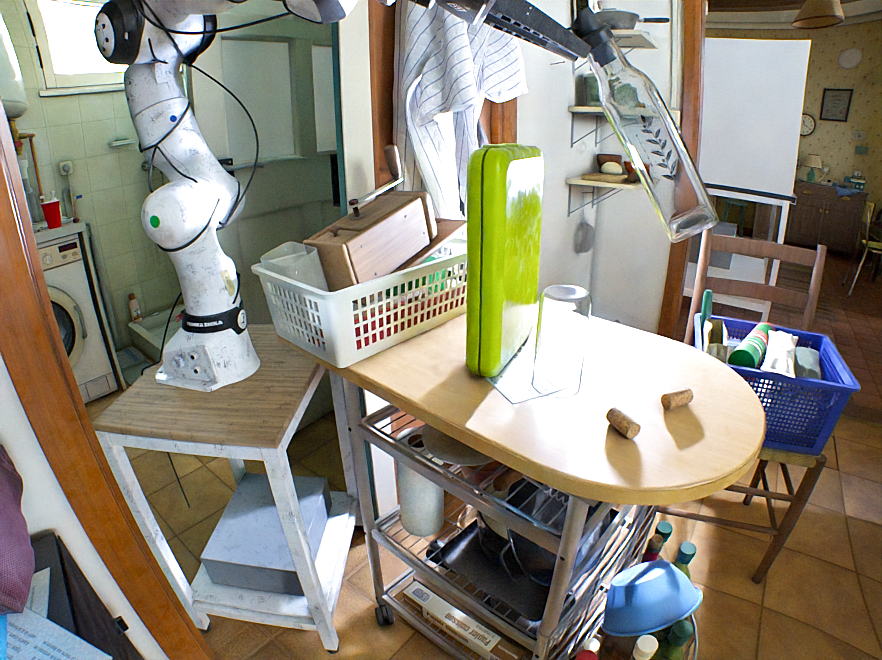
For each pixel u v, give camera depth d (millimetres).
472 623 897
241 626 1008
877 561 1038
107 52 573
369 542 942
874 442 1509
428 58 869
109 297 2439
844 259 4298
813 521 1201
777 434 908
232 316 844
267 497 1146
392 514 978
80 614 432
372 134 971
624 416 542
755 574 1040
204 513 1385
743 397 599
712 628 940
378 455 1227
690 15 1559
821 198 4208
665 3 1610
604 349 760
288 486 745
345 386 793
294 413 794
